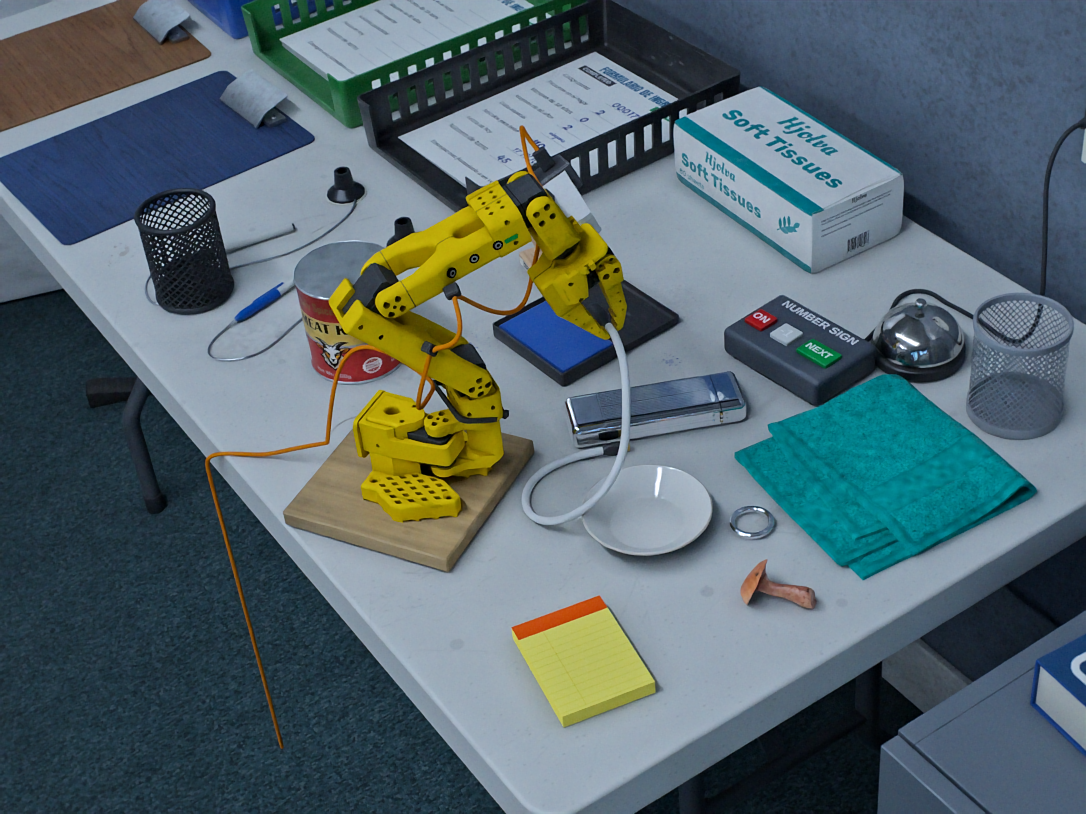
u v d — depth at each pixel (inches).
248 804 88.24
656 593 56.38
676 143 73.68
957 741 52.75
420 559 58.08
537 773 51.27
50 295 124.54
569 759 51.56
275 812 87.70
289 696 93.51
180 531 104.28
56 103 84.84
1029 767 51.79
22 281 123.28
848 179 68.62
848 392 61.73
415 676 54.65
